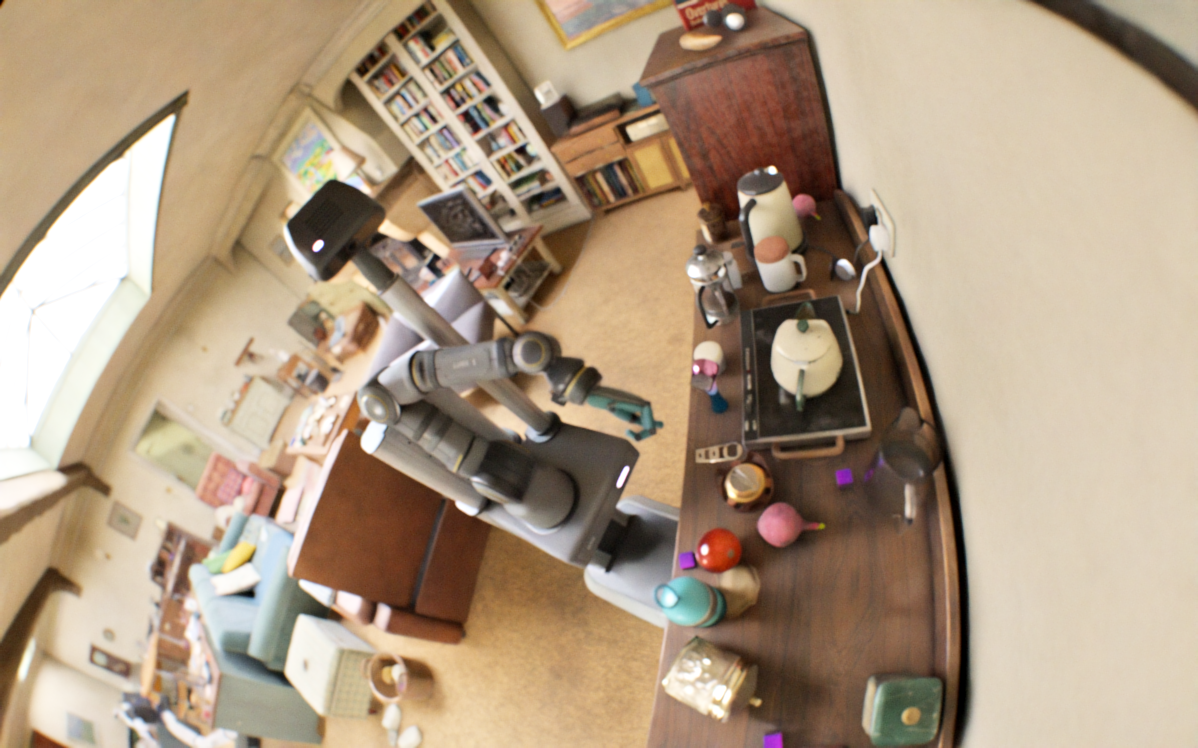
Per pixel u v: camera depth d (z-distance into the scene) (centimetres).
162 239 202.2
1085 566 13.7
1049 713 11.5
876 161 61.3
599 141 276.9
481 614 176.1
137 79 52.7
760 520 61.3
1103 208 10.6
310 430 279.2
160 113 84.1
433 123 292.4
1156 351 7.9
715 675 45.8
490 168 326.8
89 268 147.2
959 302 40.2
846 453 64.2
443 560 167.3
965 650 33.6
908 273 60.6
